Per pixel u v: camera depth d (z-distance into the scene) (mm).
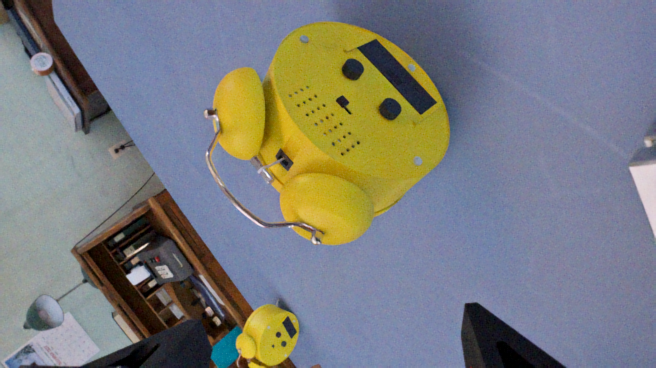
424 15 265
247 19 411
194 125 702
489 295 384
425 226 396
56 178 2287
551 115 241
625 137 215
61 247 2271
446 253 396
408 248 439
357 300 623
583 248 276
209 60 523
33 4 1717
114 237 2082
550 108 239
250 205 725
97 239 1810
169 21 543
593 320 305
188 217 1176
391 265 487
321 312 784
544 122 247
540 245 304
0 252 2118
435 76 288
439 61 278
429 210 378
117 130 2467
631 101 202
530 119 253
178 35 548
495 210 318
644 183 180
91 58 980
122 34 712
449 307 447
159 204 1793
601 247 265
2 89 2178
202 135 701
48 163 2272
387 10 284
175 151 882
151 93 778
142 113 907
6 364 2074
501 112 266
